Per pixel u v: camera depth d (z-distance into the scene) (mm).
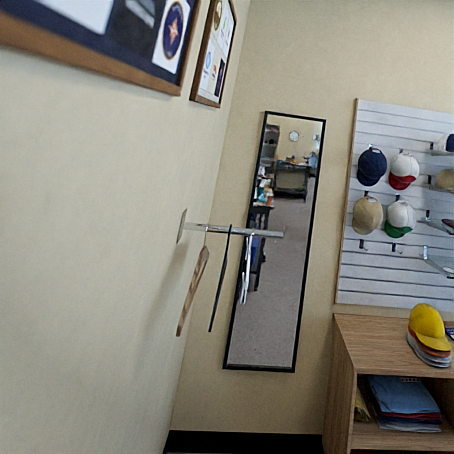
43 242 326
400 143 2058
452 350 1646
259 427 1689
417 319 1639
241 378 1718
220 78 1307
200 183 1293
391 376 1710
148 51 499
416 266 1931
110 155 445
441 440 1471
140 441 967
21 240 293
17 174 274
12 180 270
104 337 536
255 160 1933
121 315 603
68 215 364
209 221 1836
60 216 349
